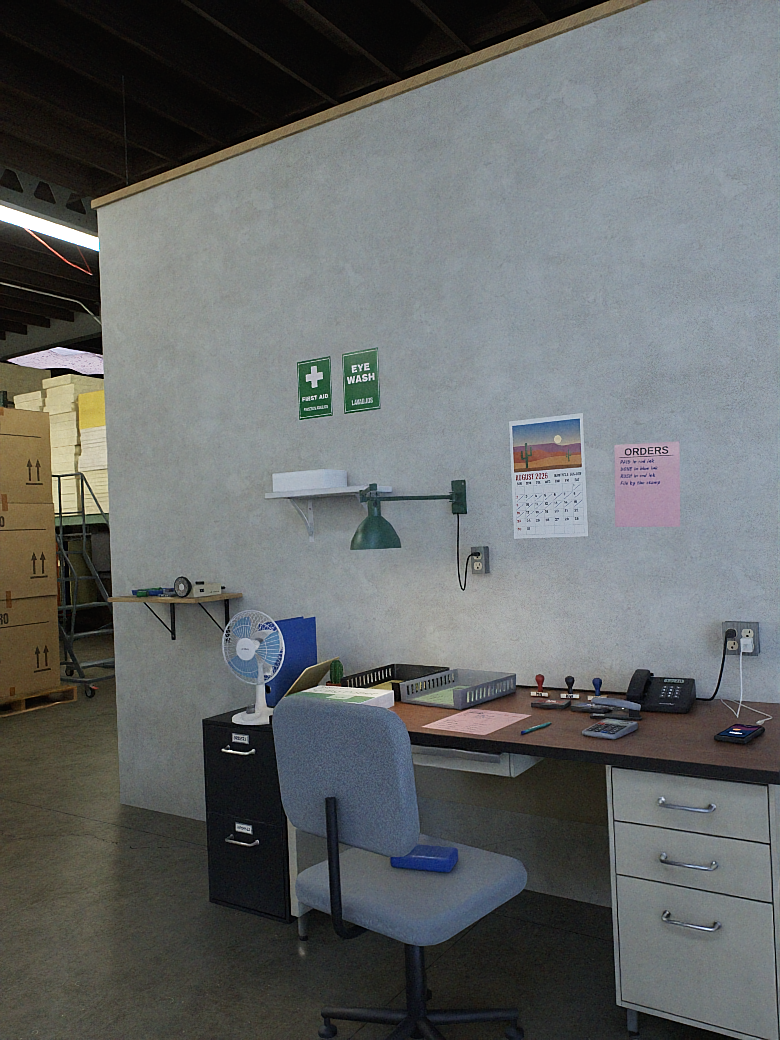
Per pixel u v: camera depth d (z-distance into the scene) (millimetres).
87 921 2978
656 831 2103
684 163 2742
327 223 3534
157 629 4139
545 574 3028
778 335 2598
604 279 2893
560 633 3000
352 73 6755
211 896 3088
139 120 7493
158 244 4092
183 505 4027
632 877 2141
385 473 3395
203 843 3693
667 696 2590
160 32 6112
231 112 7472
